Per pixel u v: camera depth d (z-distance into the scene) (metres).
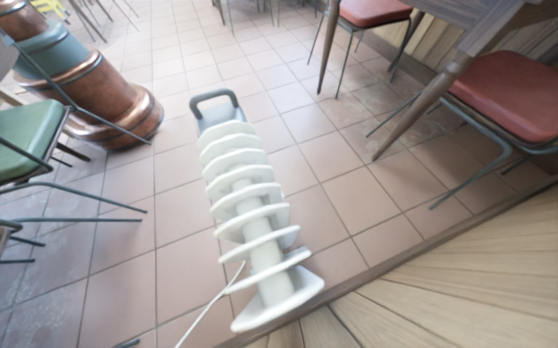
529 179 0.873
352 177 0.934
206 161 0.355
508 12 0.369
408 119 0.674
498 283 0.311
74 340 0.651
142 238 0.829
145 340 0.640
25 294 0.737
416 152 0.991
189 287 0.717
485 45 0.418
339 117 1.166
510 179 0.879
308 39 1.741
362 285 0.603
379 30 1.462
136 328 0.659
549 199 0.612
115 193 0.962
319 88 1.244
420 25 1.179
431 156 0.972
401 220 0.807
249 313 0.231
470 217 0.791
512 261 0.357
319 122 1.152
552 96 0.545
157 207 0.907
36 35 0.703
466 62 0.469
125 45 1.894
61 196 0.971
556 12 0.439
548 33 0.753
